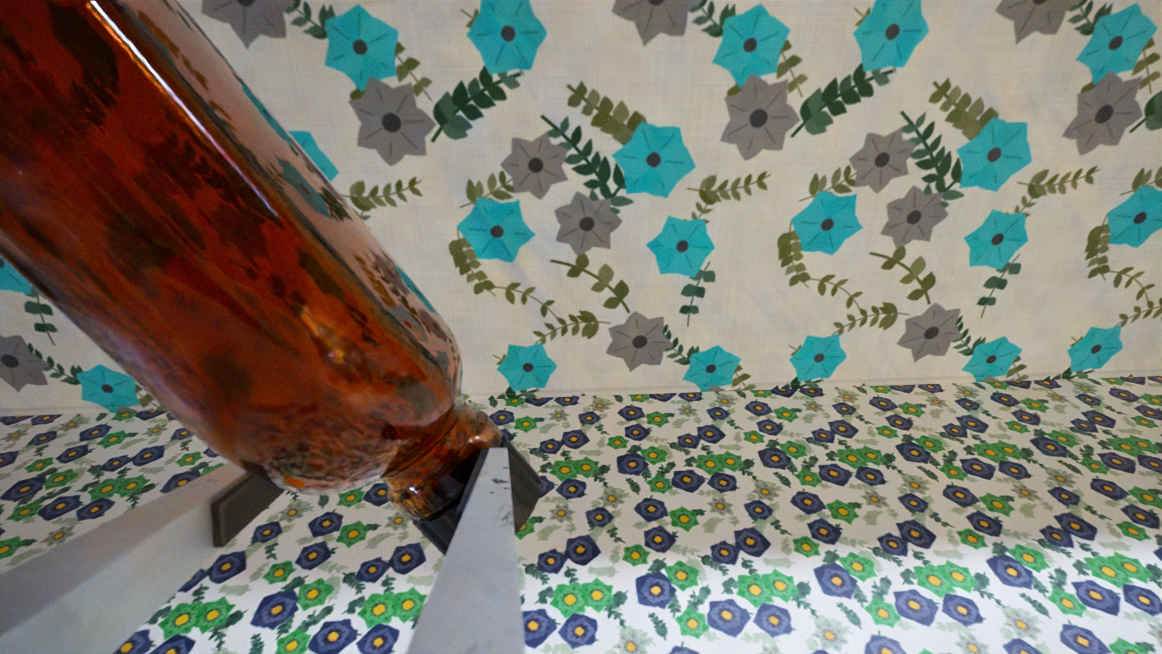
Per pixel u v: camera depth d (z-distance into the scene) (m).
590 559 0.489
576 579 0.472
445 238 0.589
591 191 0.574
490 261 0.603
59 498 0.550
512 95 0.527
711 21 0.508
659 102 0.537
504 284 0.617
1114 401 0.681
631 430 0.636
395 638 0.428
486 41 0.505
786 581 0.470
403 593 0.461
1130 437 0.625
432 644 0.070
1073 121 0.568
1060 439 0.622
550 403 0.680
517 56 0.512
